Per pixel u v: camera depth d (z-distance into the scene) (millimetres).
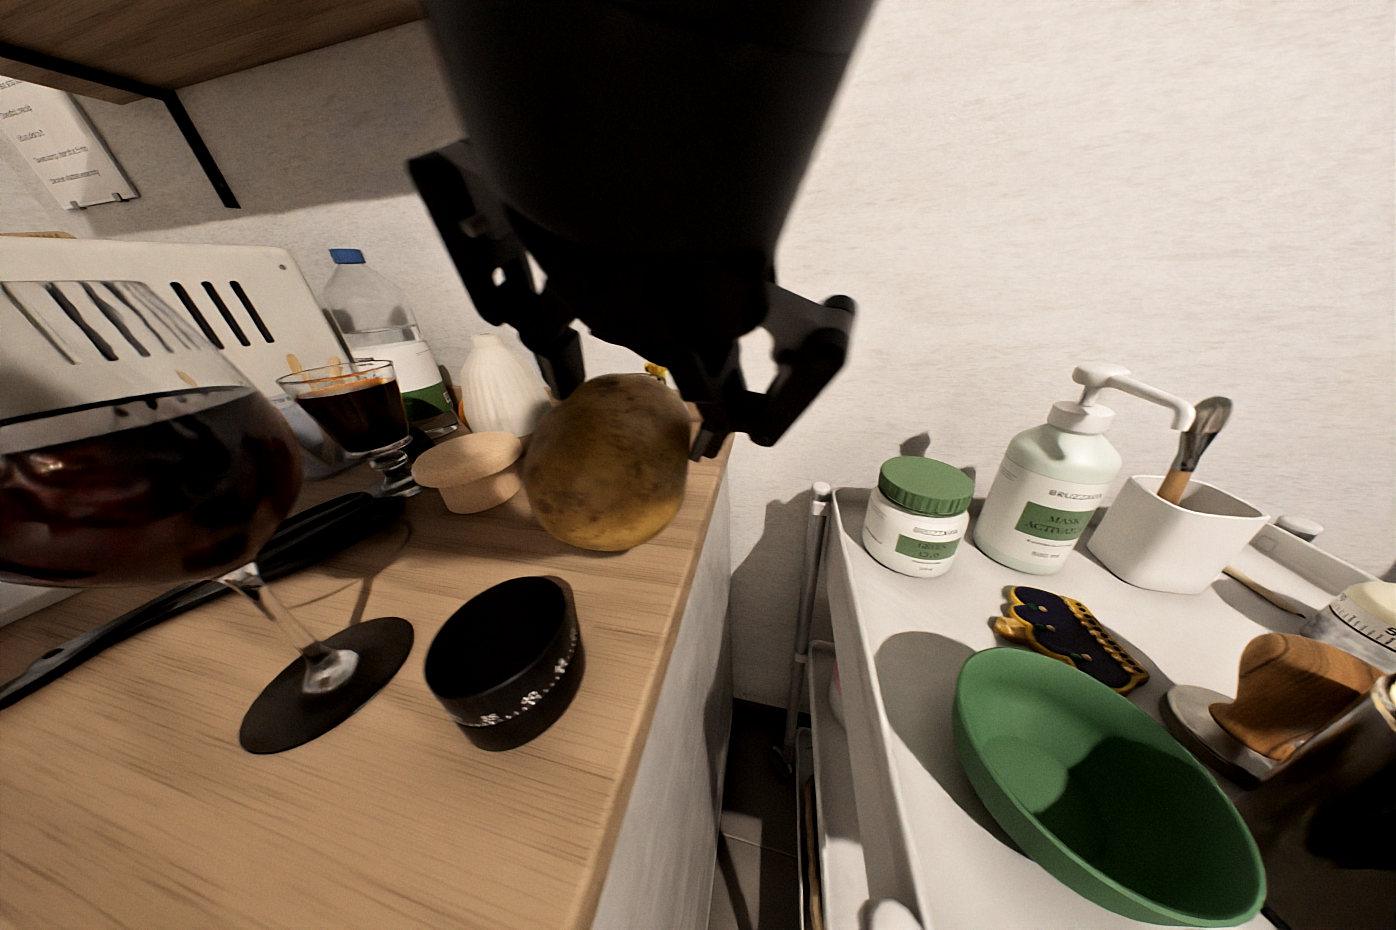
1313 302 330
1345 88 271
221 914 126
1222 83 283
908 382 444
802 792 647
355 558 292
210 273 386
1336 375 350
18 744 179
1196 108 292
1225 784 195
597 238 61
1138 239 336
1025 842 158
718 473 387
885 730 205
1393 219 296
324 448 438
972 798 196
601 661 201
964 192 348
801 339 99
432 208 102
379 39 398
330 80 429
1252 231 317
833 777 442
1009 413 434
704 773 462
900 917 141
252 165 505
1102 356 386
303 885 131
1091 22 283
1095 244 345
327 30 385
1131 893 131
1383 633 225
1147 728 180
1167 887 153
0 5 329
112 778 164
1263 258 324
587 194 54
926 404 451
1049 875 170
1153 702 232
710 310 95
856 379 456
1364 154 284
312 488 403
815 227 389
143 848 142
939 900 165
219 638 229
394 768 162
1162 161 310
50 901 131
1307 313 334
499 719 153
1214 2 266
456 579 265
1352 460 379
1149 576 302
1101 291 360
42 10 337
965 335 406
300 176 496
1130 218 331
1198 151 302
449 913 123
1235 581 311
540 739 169
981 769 171
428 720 179
